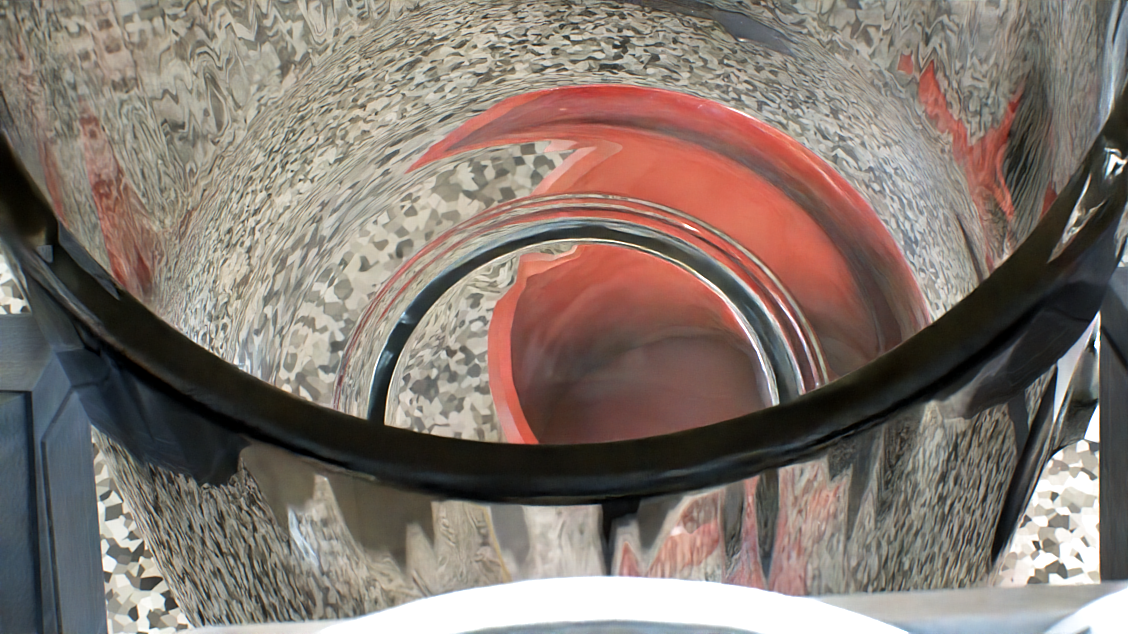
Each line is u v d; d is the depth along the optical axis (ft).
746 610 0.356
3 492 0.634
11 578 0.639
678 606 0.355
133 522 1.930
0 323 0.693
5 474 0.634
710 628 0.351
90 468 0.700
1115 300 0.677
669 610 0.353
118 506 1.933
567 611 0.353
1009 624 0.380
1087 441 1.946
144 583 1.916
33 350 0.670
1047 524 1.928
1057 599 0.384
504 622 0.351
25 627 0.644
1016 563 1.919
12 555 0.638
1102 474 0.699
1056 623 0.379
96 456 1.945
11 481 0.636
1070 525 1.927
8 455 0.634
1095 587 0.387
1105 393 0.690
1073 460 1.942
